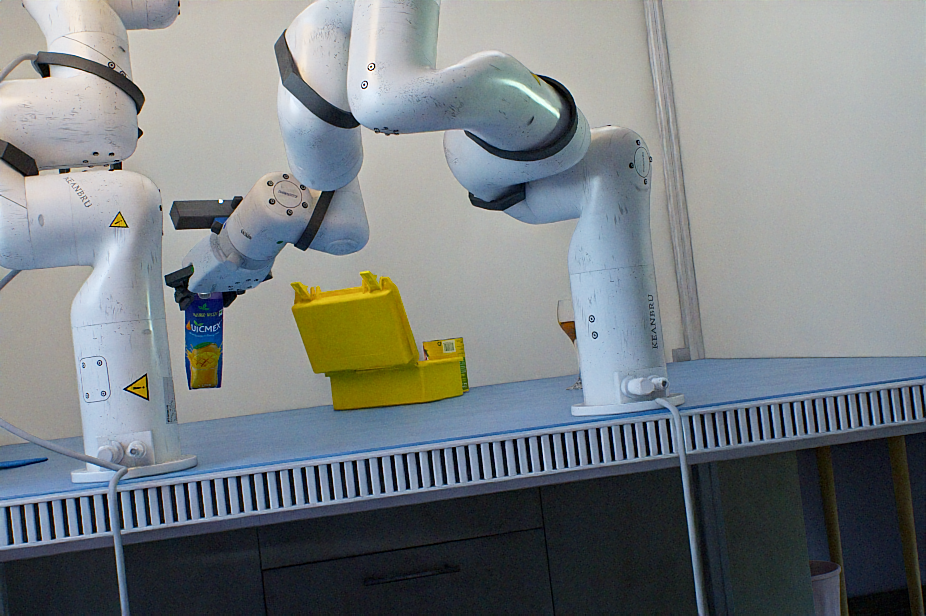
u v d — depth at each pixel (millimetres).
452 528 2562
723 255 2337
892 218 1730
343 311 1987
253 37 2380
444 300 2425
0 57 2293
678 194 2499
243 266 1510
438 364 2045
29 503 1136
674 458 1293
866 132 1773
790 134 2009
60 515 1141
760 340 2214
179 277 1566
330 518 2510
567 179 1331
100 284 1214
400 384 2035
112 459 1166
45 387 2281
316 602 2496
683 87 2441
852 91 1799
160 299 1252
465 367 2238
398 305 1967
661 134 2511
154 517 1156
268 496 1179
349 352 2016
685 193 2494
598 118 2500
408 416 1694
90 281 1222
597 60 2505
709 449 1258
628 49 2518
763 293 2179
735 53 2183
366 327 1981
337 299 1989
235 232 1472
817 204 1944
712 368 2049
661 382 1279
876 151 1752
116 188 1226
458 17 2456
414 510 2547
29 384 2277
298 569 2492
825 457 3332
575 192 1331
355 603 2512
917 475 3467
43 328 2285
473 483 1212
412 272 2416
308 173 1312
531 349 2453
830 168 1890
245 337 2352
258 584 2474
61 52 1270
